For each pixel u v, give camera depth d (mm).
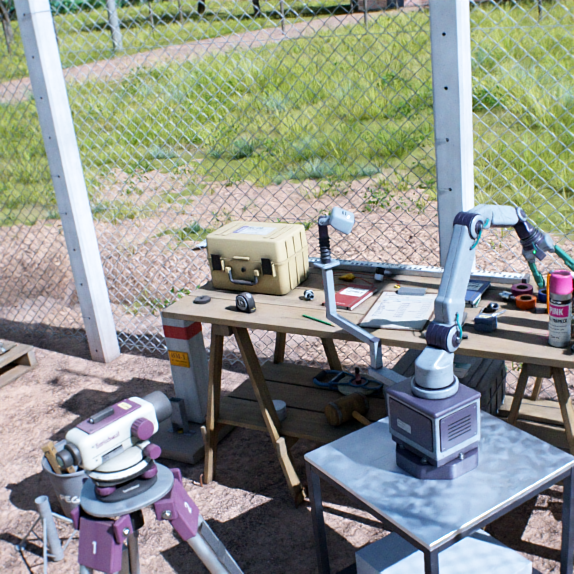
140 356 4468
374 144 8370
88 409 3956
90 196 7947
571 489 2209
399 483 2152
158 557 2891
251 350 2944
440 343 2109
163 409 1388
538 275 2372
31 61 3818
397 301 2842
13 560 2938
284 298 2973
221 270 3062
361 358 3822
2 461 3577
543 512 2939
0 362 4261
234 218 6581
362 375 3332
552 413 2978
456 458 2156
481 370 2956
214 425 3164
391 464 2237
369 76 14178
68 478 2992
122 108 12921
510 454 2231
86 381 4241
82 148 9672
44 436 3750
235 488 3244
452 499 2069
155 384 4142
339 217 2316
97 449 1295
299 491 3100
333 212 2334
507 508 2058
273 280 2976
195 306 2977
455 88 2992
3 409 4031
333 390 3293
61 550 2902
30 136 11904
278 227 3060
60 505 3234
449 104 3026
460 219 2101
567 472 2175
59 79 3890
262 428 3076
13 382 4304
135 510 1330
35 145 10650
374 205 6571
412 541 1975
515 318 2641
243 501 3160
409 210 6155
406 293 2888
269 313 2856
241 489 3235
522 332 2541
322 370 3455
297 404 3204
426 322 2664
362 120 10507
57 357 4551
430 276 3041
